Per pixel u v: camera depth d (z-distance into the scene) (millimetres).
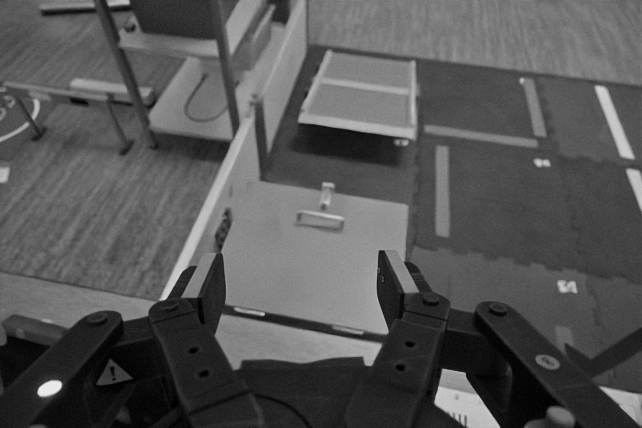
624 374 1230
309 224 957
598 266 1461
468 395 444
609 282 1422
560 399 88
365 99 1810
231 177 1326
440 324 114
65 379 94
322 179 1679
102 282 1377
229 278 865
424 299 124
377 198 1625
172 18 1381
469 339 120
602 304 1370
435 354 98
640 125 1948
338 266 891
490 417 431
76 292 538
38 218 1530
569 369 97
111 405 113
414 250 1480
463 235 1527
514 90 2090
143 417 377
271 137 1778
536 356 101
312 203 996
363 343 507
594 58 2313
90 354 102
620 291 1402
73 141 1785
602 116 1981
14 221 1518
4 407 86
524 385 100
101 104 1582
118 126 1670
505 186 1684
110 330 112
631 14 2644
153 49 1389
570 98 2062
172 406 103
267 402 89
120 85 1920
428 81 2116
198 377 88
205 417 74
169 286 1040
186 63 1956
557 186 1692
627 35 2480
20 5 2483
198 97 1802
